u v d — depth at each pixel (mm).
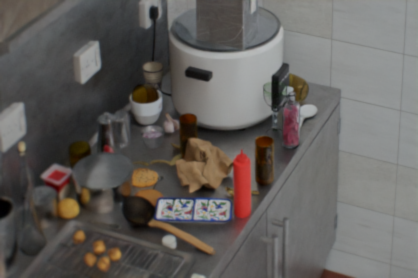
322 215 3742
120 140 3369
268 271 3231
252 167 3250
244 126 3422
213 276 2776
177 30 3437
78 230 2882
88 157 3128
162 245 2831
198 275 2742
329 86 3797
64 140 3207
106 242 2834
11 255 2715
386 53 3647
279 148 3356
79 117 3278
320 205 3696
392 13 3582
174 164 3241
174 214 2993
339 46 3720
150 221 2932
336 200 3901
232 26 2046
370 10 3615
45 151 3105
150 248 2816
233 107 3370
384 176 3832
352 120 3806
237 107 3373
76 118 3260
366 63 3697
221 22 2054
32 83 2980
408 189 3807
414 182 3785
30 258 2803
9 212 2764
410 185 3797
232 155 3314
